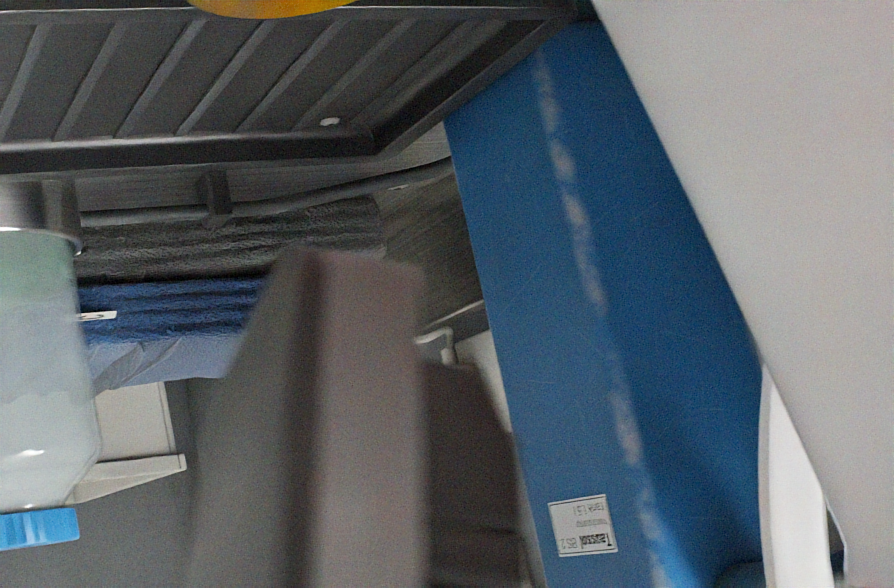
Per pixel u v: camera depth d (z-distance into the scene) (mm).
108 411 1154
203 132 684
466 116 661
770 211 280
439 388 75
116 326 835
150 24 534
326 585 60
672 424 574
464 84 626
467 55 619
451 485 71
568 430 605
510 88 621
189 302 859
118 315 837
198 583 79
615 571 580
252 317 83
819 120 264
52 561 1652
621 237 590
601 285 580
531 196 614
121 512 1699
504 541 70
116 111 631
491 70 608
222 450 82
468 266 962
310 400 67
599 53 613
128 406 1163
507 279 642
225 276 902
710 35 281
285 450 65
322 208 906
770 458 388
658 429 570
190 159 683
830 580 396
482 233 659
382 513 64
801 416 296
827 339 276
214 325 863
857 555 289
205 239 879
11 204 681
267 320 78
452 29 595
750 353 598
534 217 614
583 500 598
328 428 66
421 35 597
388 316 72
